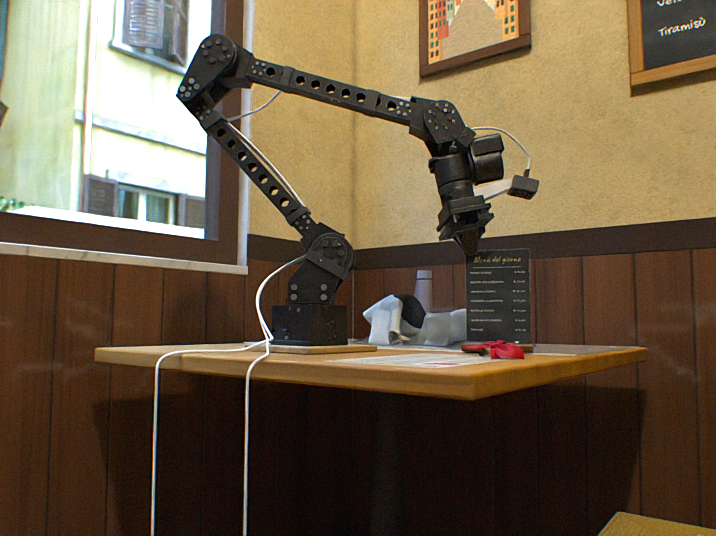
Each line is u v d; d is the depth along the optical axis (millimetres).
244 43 1479
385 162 1677
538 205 1386
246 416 735
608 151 1294
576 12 1359
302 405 1532
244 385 1383
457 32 1542
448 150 991
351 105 1000
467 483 1451
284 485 1468
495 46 1463
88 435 1084
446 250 1533
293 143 1552
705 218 1166
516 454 1378
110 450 1116
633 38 1258
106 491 1107
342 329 973
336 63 1709
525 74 1428
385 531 1048
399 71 1669
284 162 1522
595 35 1328
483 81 1499
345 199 1711
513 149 1435
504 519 1385
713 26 1167
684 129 1201
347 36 1756
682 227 1191
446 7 1569
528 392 1371
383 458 1060
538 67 1409
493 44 1474
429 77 1604
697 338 1161
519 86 1436
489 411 1428
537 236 1382
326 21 1682
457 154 973
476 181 979
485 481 1422
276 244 1486
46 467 1022
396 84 1672
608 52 1307
